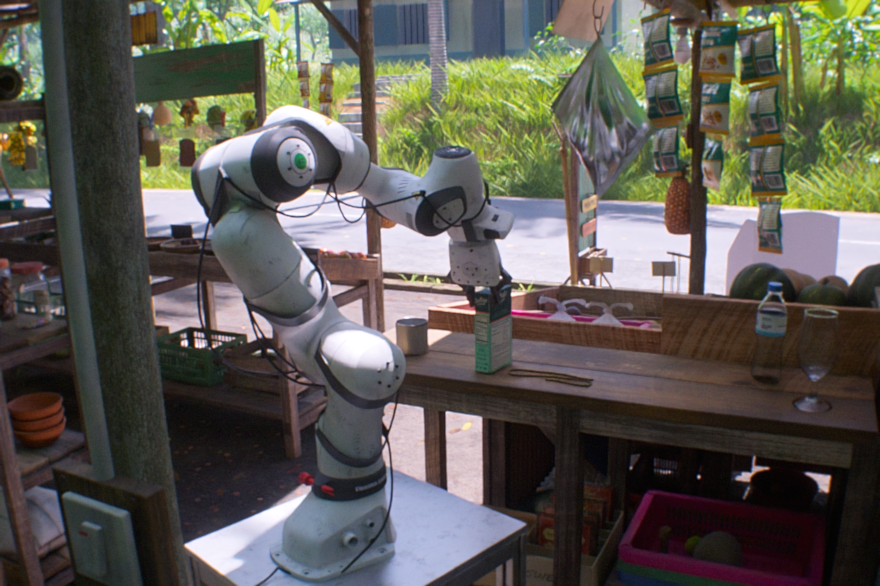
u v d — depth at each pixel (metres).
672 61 1.356
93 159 0.543
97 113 0.537
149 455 0.601
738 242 4.755
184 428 4.016
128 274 0.569
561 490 1.630
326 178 1.253
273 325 1.206
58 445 2.541
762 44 1.295
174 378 4.120
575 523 1.632
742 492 3.178
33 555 2.351
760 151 1.344
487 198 1.640
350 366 1.197
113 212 0.555
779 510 1.802
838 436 1.358
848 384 1.558
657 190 12.181
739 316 1.720
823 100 12.603
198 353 3.998
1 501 2.582
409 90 15.924
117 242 0.560
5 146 5.548
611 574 1.881
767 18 1.285
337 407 1.247
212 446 3.796
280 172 1.090
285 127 1.191
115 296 0.567
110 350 0.575
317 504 1.298
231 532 1.396
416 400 1.742
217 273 3.568
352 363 1.195
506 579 1.414
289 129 1.130
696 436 1.480
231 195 1.142
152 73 3.489
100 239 0.556
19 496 2.299
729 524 1.846
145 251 0.588
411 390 1.742
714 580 1.596
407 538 1.371
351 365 1.196
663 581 1.649
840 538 1.391
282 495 3.301
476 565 1.322
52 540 2.655
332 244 8.811
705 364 1.720
